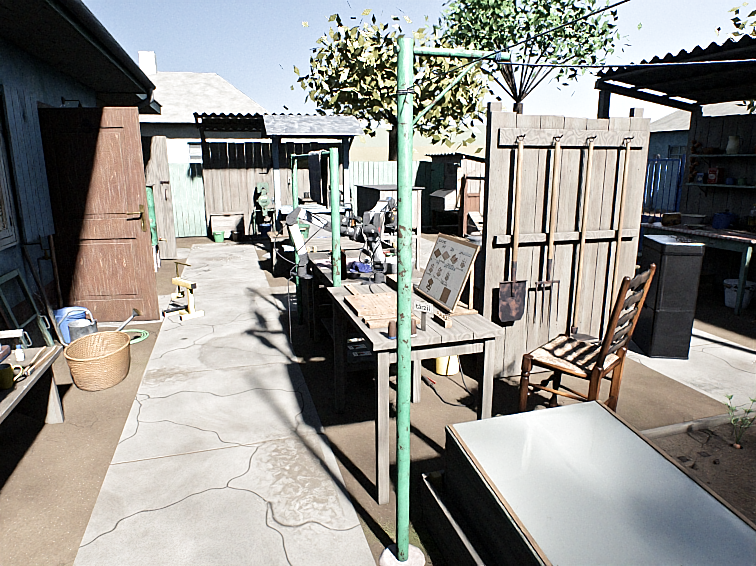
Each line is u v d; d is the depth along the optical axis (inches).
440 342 81.40
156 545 76.81
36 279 154.91
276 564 73.21
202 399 125.44
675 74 194.55
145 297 186.93
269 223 415.07
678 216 218.34
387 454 84.42
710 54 163.44
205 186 394.67
